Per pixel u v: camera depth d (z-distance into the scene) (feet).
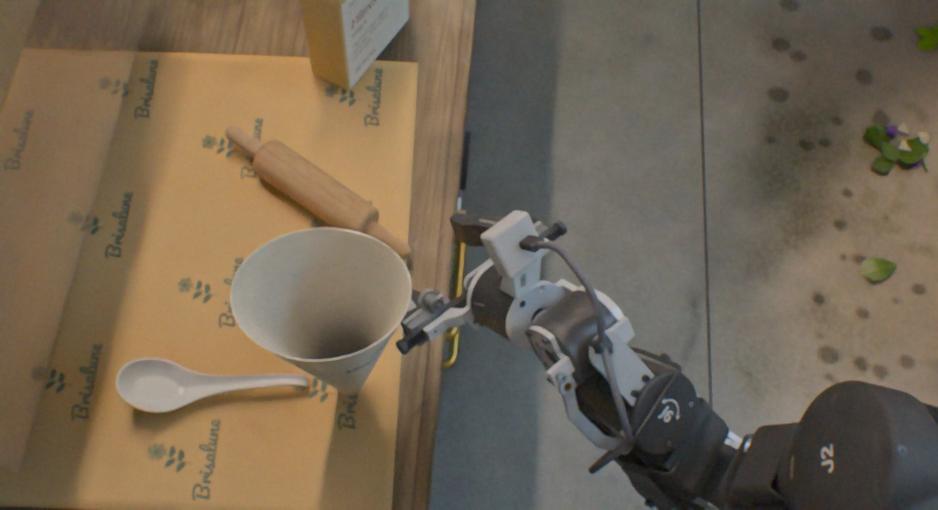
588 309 2.092
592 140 6.613
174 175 3.091
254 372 2.811
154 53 3.279
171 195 3.060
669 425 2.184
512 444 5.691
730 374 5.900
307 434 2.734
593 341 2.031
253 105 3.211
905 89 6.840
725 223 6.352
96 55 3.276
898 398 1.748
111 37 3.324
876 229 6.351
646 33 7.017
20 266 2.945
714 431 2.331
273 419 2.751
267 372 2.812
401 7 3.255
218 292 2.918
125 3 3.389
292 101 3.220
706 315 6.066
